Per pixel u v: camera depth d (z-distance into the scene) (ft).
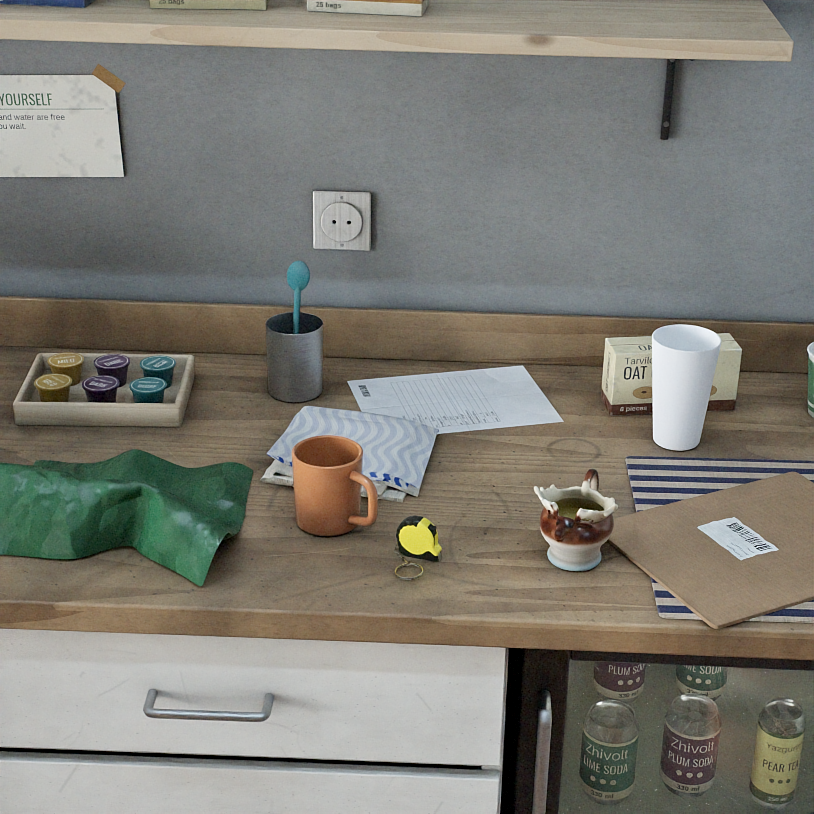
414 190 6.527
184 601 5.103
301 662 5.216
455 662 5.191
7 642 5.228
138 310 6.776
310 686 5.258
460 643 5.090
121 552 5.366
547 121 6.376
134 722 5.353
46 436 6.124
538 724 5.341
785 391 6.617
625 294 6.693
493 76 6.304
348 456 5.553
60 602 5.090
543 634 5.061
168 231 6.652
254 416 6.313
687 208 6.514
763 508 5.674
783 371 6.779
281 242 6.653
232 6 5.765
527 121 6.379
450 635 5.078
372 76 6.324
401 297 6.741
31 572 5.244
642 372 6.303
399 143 6.441
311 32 5.533
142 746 5.397
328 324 6.768
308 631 5.093
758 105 6.313
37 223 6.661
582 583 5.244
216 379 6.619
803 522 5.589
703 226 6.546
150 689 5.287
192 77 6.356
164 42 5.571
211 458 5.986
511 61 6.274
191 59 6.324
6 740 5.408
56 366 6.411
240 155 6.492
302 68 6.321
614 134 6.388
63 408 6.169
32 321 6.819
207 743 5.380
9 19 5.562
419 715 5.292
